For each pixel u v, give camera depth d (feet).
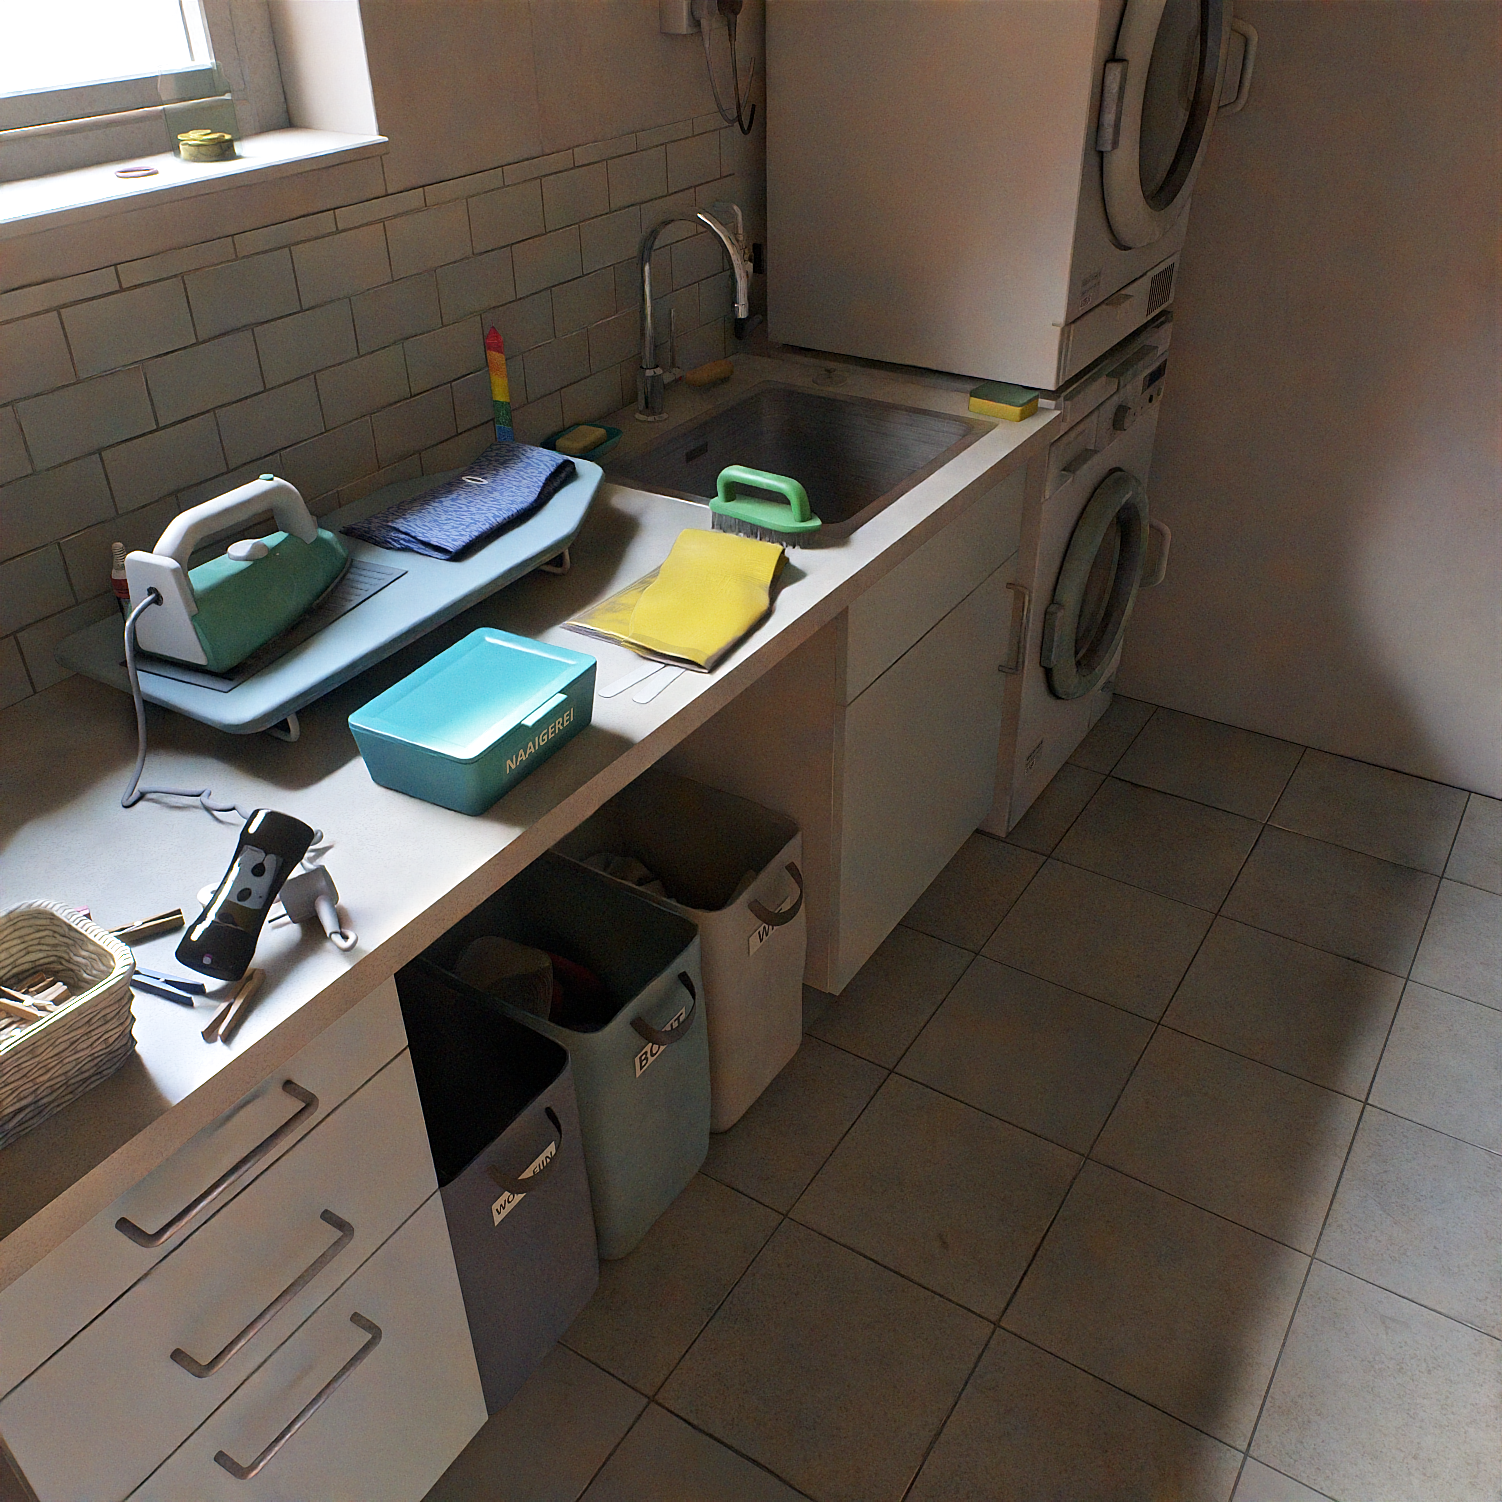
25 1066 3.026
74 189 4.571
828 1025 7.483
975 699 7.604
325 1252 3.862
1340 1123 6.853
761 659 5.043
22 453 4.509
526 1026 5.407
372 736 4.126
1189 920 8.170
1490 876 8.474
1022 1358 5.811
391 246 5.574
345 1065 3.878
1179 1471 5.395
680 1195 6.546
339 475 5.690
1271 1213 6.408
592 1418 5.616
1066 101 6.449
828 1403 5.655
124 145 5.028
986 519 6.944
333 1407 4.312
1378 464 8.557
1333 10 7.552
